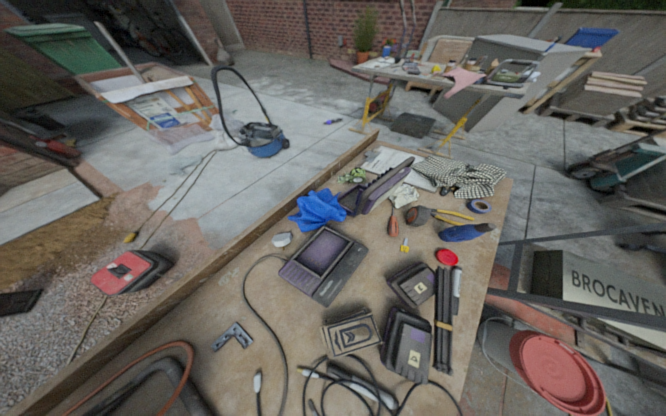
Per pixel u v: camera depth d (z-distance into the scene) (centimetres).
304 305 32.0
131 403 24.5
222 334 29.4
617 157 136.4
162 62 427.0
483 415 72.8
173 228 130.4
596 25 211.7
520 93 111.2
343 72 368.8
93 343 88.4
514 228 128.9
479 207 45.9
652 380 67.1
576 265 58.4
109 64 194.8
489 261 36.9
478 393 76.7
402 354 23.7
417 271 31.4
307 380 25.1
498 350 76.8
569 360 67.6
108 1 432.3
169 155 188.1
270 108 260.3
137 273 94.9
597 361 79.4
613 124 224.1
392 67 147.2
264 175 167.1
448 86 126.9
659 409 73.5
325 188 46.0
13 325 93.6
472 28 262.6
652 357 50.5
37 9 420.9
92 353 23.9
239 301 32.5
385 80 316.6
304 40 411.5
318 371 26.5
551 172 167.3
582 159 179.4
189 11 324.6
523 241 73.7
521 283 63.3
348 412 23.9
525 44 148.9
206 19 347.9
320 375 25.9
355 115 244.3
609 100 198.5
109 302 100.0
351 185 51.3
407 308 31.6
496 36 173.5
